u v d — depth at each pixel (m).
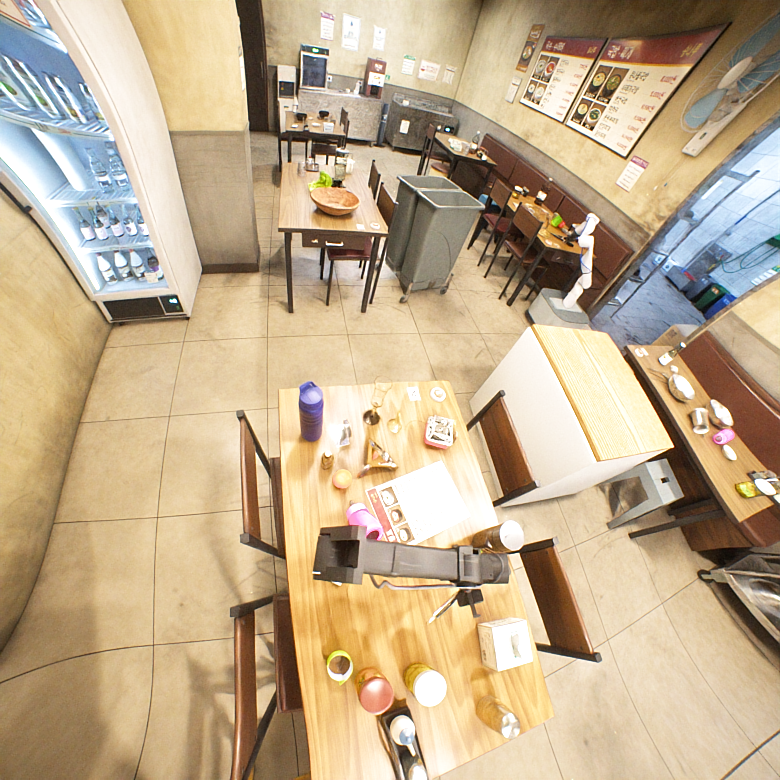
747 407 1.643
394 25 3.761
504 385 1.717
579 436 1.189
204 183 1.754
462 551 0.500
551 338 1.455
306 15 3.511
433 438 1.028
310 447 0.972
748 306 1.648
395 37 3.889
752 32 1.634
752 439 1.625
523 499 1.620
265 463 1.172
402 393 1.161
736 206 3.995
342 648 0.685
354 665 0.667
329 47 3.867
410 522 0.899
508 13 3.281
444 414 1.146
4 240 1.030
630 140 2.196
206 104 1.374
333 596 0.752
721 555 1.779
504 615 0.793
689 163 1.848
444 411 1.153
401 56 4.129
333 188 1.882
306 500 0.879
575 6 2.510
